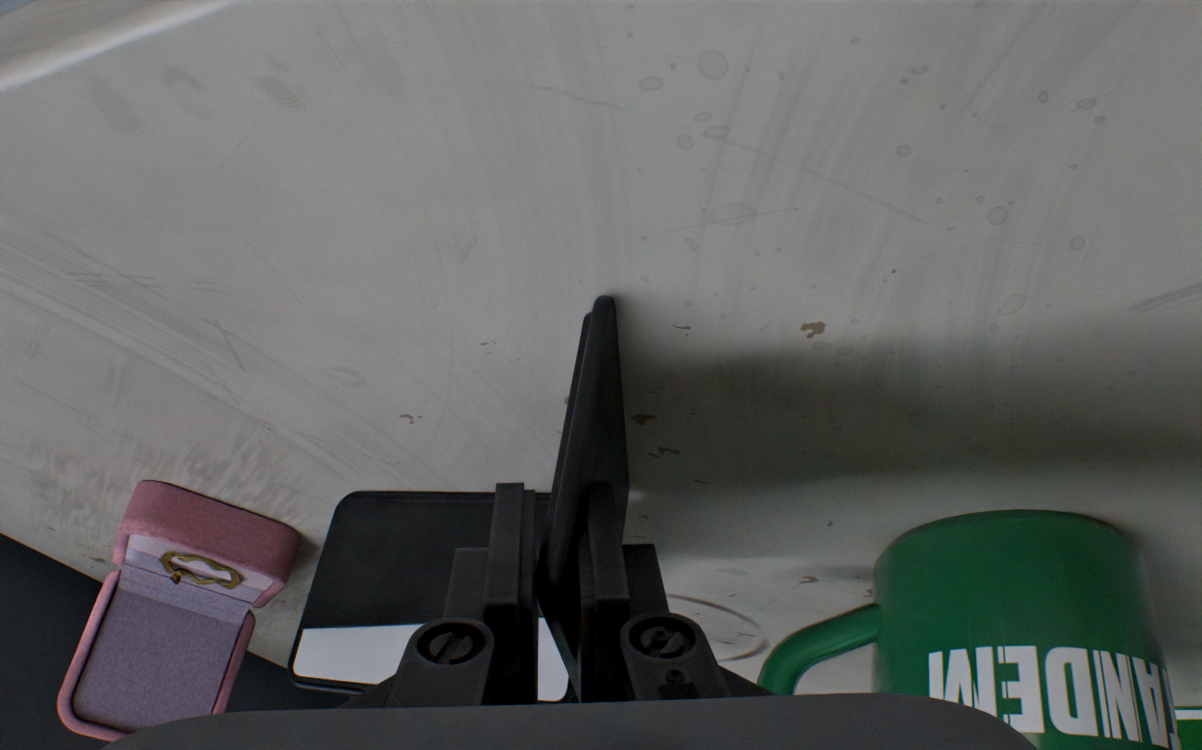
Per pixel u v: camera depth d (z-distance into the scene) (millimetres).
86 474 299
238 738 76
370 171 143
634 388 191
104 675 317
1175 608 261
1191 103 107
